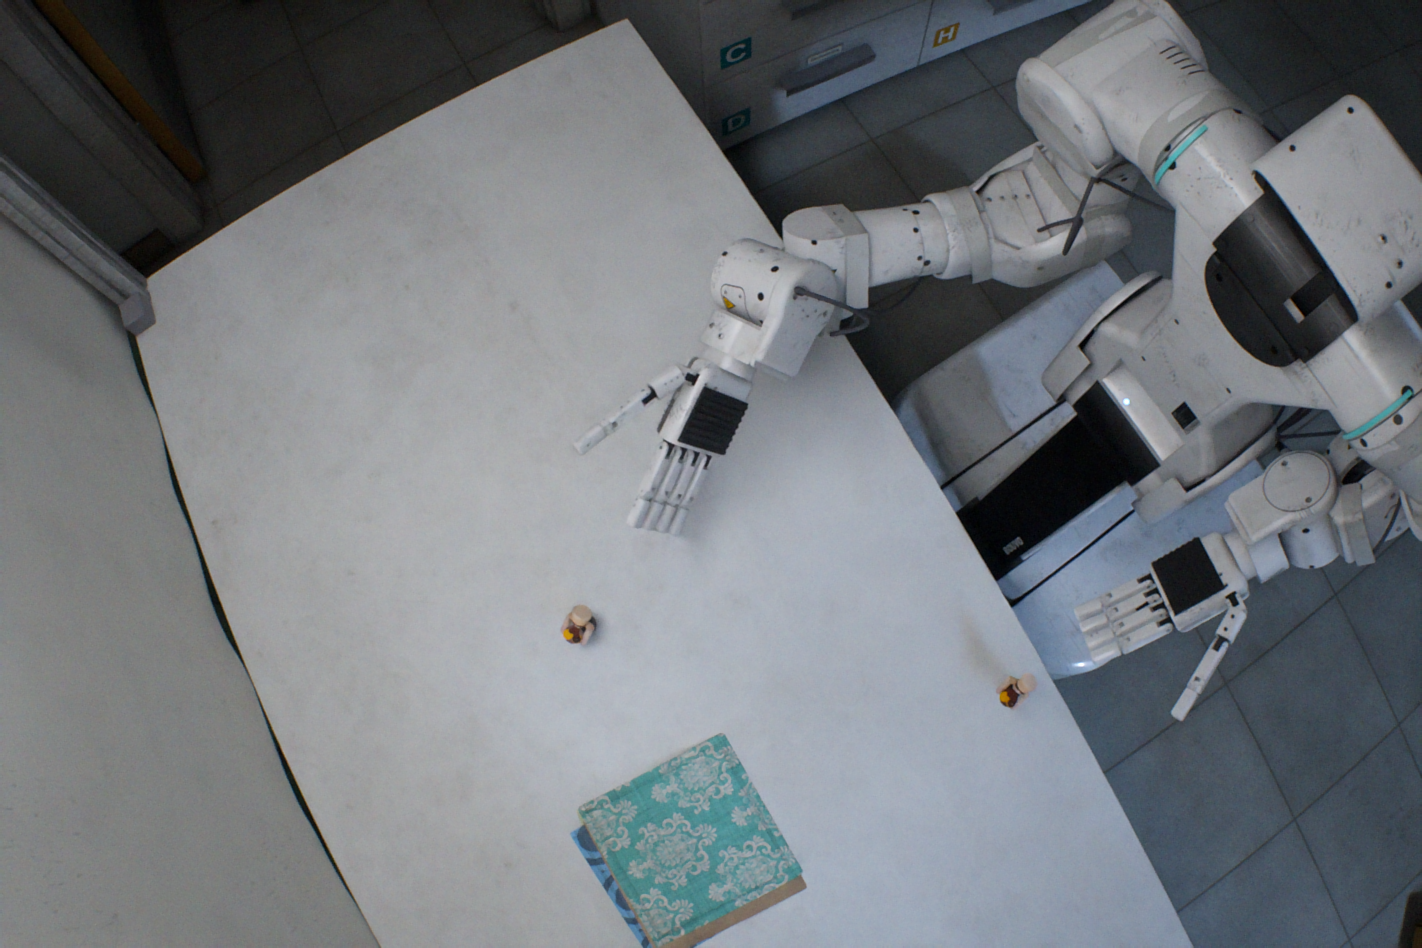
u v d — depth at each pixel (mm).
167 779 765
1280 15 2097
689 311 1136
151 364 1143
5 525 685
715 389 943
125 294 1133
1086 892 973
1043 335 1482
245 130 2057
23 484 740
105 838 623
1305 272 594
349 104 2059
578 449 882
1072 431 1133
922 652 1041
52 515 773
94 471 903
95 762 662
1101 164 730
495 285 1151
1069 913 968
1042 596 1389
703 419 945
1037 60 705
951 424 1451
